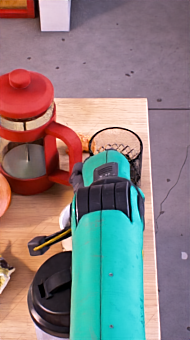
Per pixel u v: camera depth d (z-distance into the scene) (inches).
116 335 27.82
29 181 46.99
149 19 108.40
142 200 34.76
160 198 85.87
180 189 86.76
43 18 104.92
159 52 103.39
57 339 35.13
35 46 104.42
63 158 50.30
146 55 102.97
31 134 44.10
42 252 35.47
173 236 82.24
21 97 43.36
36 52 103.54
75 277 30.47
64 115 53.08
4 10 108.41
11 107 42.96
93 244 30.76
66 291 33.97
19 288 43.44
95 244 30.71
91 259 30.31
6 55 103.15
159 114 95.15
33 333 41.47
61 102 53.98
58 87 98.69
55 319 33.73
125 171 39.02
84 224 31.71
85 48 104.06
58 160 48.04
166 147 91.27
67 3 103.10
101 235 30.93
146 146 51.00
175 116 94.89
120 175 38.19
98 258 30.21
